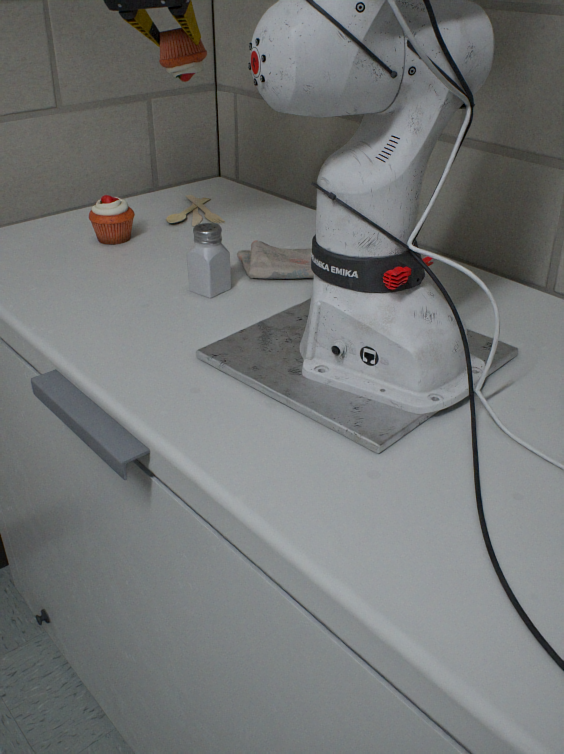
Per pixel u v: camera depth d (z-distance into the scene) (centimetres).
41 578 140.9
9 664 152.1
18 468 124.6
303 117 145.6
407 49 67.2
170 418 78.4
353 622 57.2
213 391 83.0
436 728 54.4
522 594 57.3
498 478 69.6
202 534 74.6
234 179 170.1
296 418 78.4
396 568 59.7
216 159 171.4
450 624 54.8
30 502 126.4
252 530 65.0
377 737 61.4
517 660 52.0
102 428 79.7
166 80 154.8
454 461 71.9
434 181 126.3
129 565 96.3
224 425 77.3
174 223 131.7
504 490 68.1
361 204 74.3
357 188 73.7
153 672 105.0
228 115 163.5
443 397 78.1
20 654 154.3
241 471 70.6
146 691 111.4
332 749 68.8
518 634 53.9
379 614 55.7
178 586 85.0
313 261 81.4
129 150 155.7
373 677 58.5
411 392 78.7
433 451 73.3
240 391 83.0
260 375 83.8
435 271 112.7
